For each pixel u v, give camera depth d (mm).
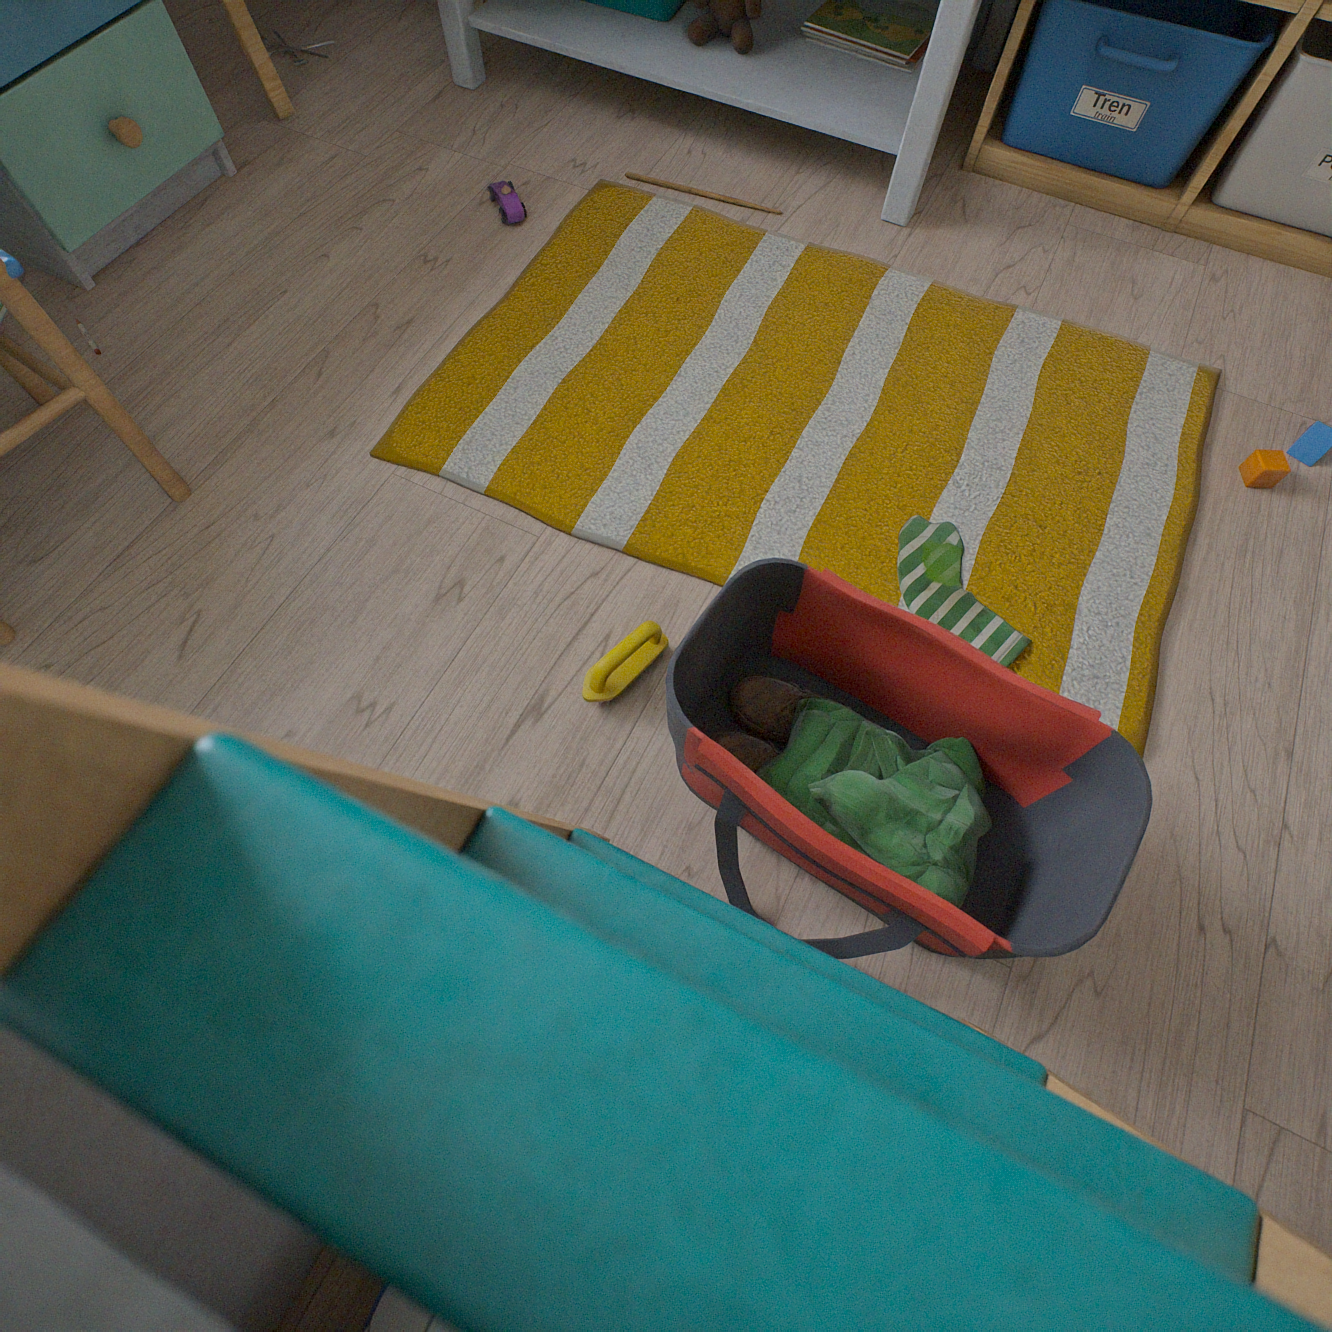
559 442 1133
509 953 168
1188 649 1002
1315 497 1117
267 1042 159
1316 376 1225
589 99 1541
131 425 966
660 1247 145
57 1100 290
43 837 163
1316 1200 737
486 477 1097
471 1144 152
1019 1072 568
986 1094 359
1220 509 1105
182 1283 461
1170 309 1291
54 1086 285
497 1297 141
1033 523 1081
